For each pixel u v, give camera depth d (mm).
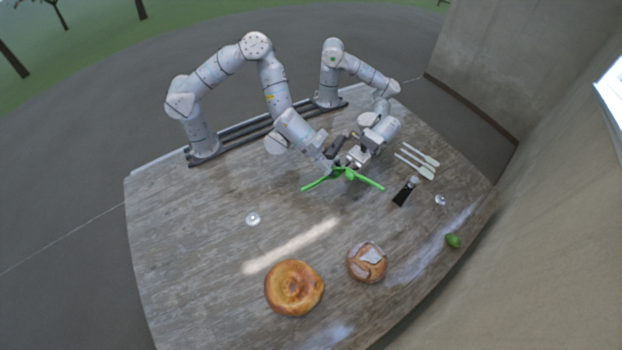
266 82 789
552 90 1614
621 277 143
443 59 2800
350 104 1430
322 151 819
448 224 909
